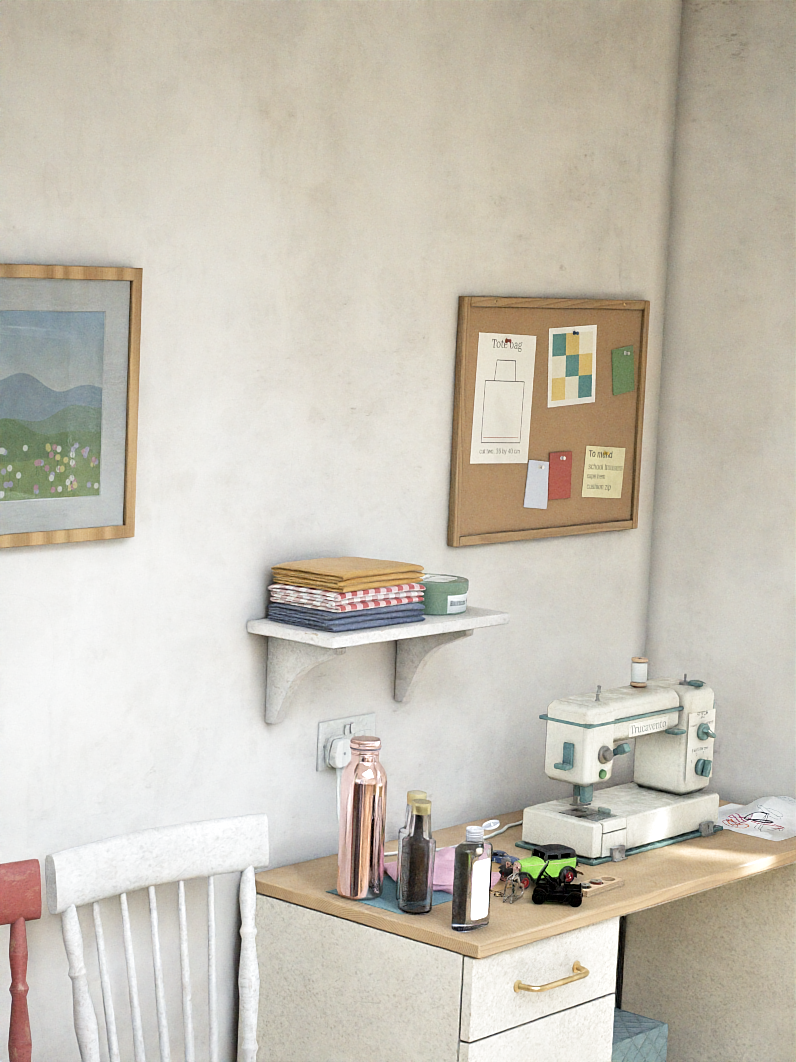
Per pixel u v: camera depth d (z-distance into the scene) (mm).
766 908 4575
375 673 4170
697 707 4330
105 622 3672
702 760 4345
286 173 3861
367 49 3973
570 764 4124
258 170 3812
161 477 3727
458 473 4254
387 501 4142
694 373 4669
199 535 3805
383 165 4036
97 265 3578
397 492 4160
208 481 3806
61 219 3515
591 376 4533
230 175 3766
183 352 3733
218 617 3859
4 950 3593
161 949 3846
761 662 4606
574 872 3983
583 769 4120
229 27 3728
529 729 4529
